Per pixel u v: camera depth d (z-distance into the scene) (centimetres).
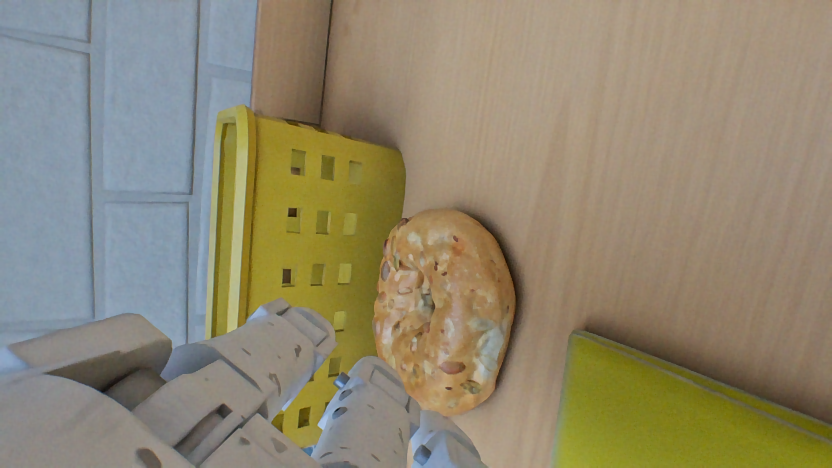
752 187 9.7
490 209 17.9
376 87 28.4
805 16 8.9
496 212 17.6
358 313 24.8
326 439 5.6
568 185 14.4
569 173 14.4
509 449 16.5
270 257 21.3
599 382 11.9
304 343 6.9
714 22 10.5
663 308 11.5
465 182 19.5
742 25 10.0
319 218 35.3
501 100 17.5
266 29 35.2
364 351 25.6
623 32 12.7
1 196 31.3
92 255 34.9
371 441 5.5
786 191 9.2
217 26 35.2
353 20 32.5
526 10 16.3
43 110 31.3
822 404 8.5
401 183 24.4
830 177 8.5
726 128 10.2
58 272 34.0
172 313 38.5
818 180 8.7
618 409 11.4
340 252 23.3
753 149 9.7
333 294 23.6
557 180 14.8
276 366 5.5
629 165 12.5
